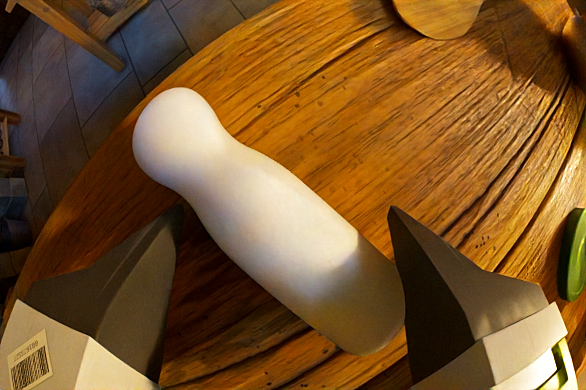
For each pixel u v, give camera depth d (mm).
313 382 111
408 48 108
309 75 110
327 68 109
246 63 110
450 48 108
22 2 259
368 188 110
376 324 72
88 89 1001
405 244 79
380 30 109
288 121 110
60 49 1004
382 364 111
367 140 110
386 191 110
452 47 108
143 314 58
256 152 86
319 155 110
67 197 113
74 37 604
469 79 108
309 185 110
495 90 108
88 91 1002
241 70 110
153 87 995
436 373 50
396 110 109
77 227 113
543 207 109
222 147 81
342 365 111
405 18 100
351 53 109
